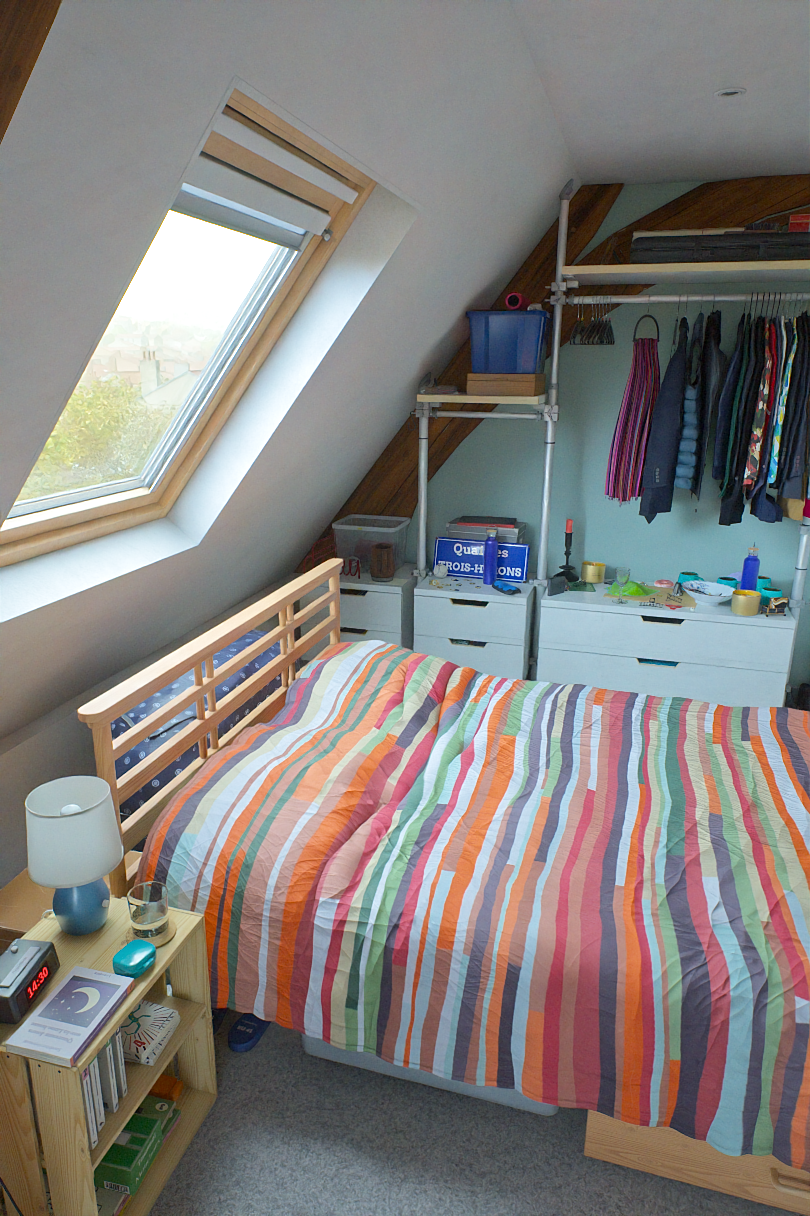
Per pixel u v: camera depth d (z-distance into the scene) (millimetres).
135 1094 1561
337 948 1707
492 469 4253
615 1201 1642
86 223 1237
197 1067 1847
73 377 1499
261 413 2640
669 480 3573
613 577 4229
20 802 2602
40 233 1174
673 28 1993
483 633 3938
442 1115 1827
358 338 2678
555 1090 1600
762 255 3236
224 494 2761
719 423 3416
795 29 1992
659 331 3842
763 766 2329
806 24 1962
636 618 3703
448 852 1894
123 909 1733
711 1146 1614
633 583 3901
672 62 2216
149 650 3327
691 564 4098
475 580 4135
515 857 1881
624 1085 1564
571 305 3887
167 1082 1843
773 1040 1478
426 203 2319
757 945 1604
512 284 3929
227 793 1963
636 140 2986
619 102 2556
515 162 2712
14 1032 1414
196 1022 1744
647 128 2834
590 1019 1569
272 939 1756
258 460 2730
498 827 2004
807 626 4021
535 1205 1633
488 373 3629
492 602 3885
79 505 2368
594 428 4049
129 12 1028
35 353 1359
